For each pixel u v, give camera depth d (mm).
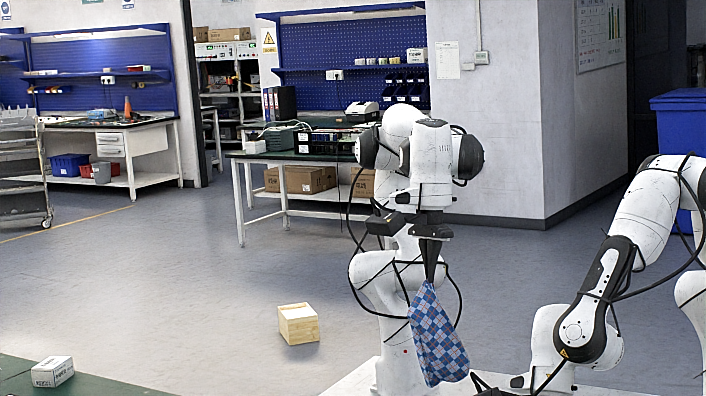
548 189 7293
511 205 7388
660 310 5265
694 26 10260
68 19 10896
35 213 8617
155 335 5466
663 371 4419
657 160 1939
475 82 7353
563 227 7327
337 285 6208
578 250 6633
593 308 1745
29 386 2632
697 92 6662
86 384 2617
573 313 1757
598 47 8034
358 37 8653
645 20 9130
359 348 5017
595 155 8136
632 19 8624
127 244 7824
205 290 6314
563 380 1821
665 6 9667
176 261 7144
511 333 5075
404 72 8452
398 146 2212
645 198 1822
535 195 7255
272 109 8911
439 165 1902
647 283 5769
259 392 4522
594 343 1721
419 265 2421
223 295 6168
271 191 8915
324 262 6807
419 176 1912
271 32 9262
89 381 2638
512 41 7111
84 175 10462
